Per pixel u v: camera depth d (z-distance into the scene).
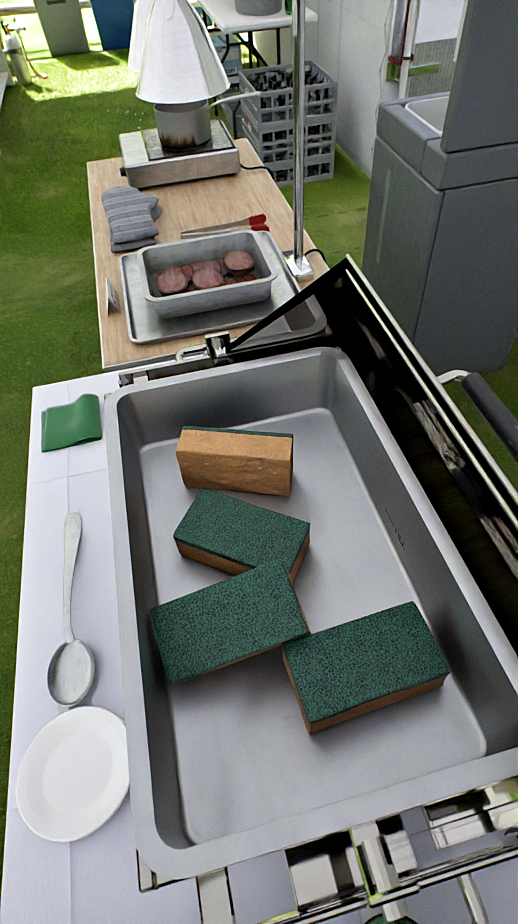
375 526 0.667
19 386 2.305
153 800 0.402
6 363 2.414
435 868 0.534
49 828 0.607
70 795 0.633
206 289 1.218
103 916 0.566
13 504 1.888
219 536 0.611
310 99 3.221
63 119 4.536
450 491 0.574
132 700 0.448
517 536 0.441
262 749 0.511
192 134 1.698
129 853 0.600
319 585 0.619
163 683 0.544
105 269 1.433
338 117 3.681
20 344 2.502
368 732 0.516
